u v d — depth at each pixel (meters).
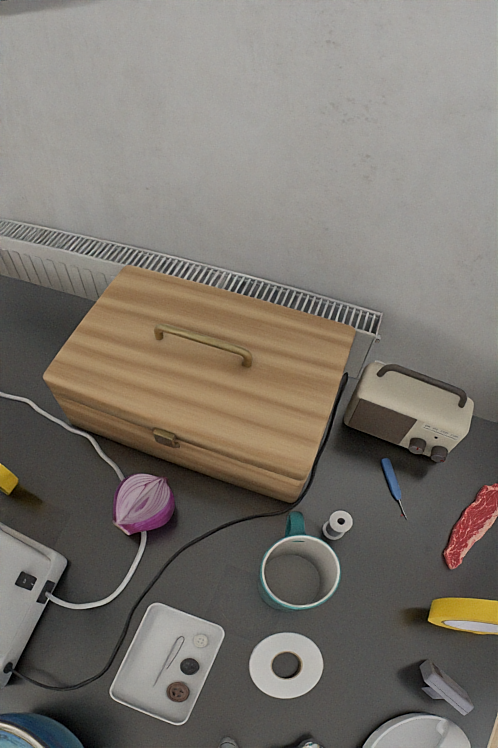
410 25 0.445
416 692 0.436
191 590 0.508
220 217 0.829
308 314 0.585
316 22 0.484
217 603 0.500
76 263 0.934
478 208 0.625
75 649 0.459
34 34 0.597
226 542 0.543
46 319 0.732
